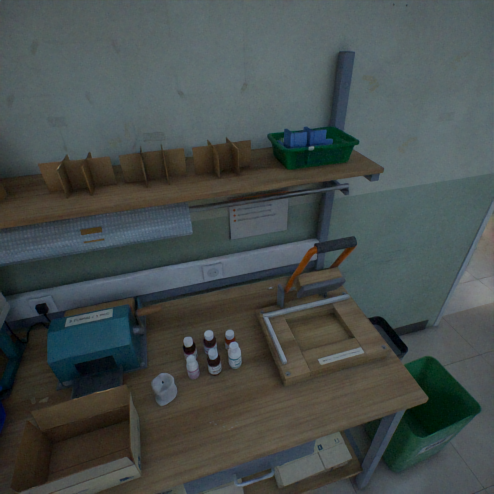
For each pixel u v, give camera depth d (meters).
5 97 0.909
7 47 0.852
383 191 1.495
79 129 1.006
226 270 1.434
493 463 1.631
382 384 1.091
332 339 1.224
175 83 1.008
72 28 0.867
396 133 1.338
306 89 1.133
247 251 1.440
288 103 1.142
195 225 1.316
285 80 1.096
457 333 2.293
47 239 0.948
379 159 1.388
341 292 1.385
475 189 1.661
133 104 1.009
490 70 1.295
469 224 1.808
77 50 0.896
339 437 1.516
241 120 1.130
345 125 1.253
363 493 1.540
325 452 1.465
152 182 0.959
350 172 0.992
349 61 1.067
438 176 1.539
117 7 0.868
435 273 1.983
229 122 1.122
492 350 2.173
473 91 1.328
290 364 1.104
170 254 1.361
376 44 1.113
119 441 0.954
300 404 1.040
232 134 1.149
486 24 1.183
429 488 1.551
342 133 1.088
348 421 0.994
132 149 1.083
